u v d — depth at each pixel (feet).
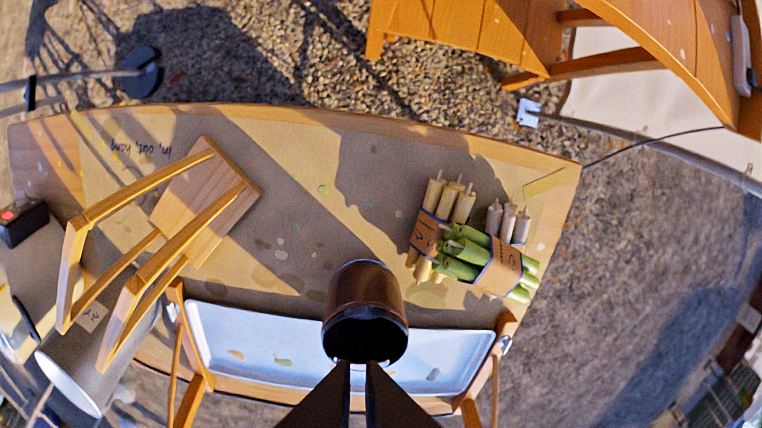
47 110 2.354
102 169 0.861
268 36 2.585
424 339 1.291
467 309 1.235
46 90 2.245
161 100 2.725
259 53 2.652
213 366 1.302
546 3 1.736
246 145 0.895
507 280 0.789
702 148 0.984
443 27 1.853
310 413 0.230
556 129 3.221
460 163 0.966
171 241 0.501
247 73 2.741
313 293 1.150
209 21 2.420
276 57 2.709
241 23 2.492
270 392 1.439
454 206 0.934
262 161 0.922
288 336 1.242
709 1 0.350
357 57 2.772
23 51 1.658
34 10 1.365
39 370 5.782
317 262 1.091
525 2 1.746
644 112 1.495
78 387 0.505
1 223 0.497
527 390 5.499
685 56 0.489
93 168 0.852
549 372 5.304
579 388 5.949
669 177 3.532
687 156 1.056
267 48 2.636
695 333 6.277
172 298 1.052
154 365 1.359
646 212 3.760
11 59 1.563
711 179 3.597
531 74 2.183
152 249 1.029
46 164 0.794
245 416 5.434
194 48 2.565
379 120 0.895
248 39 2.619
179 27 2.379
